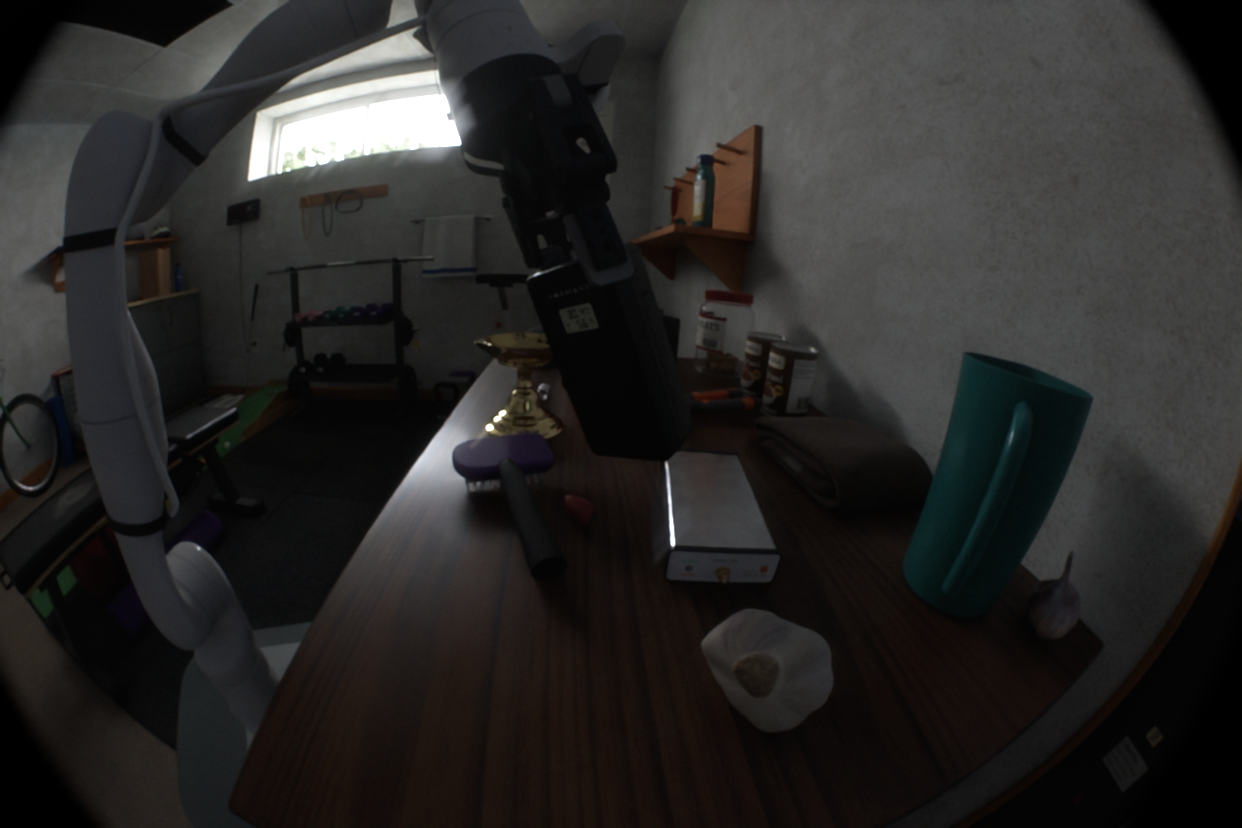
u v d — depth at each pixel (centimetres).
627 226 236.0
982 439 19.1
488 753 14.1
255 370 239.4
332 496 143.8
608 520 34.1
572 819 11.2
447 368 254.9
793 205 75.2
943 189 36.1
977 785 18.2
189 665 35.4
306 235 214.7
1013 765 15.3
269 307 226.4
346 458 175.2
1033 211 23.5
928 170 37.8
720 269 102.1
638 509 36.0
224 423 105.3
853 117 50.7
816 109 60.7
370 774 11.3
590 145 16.5
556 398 63.8
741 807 11.6
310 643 17.6
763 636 16.6
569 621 23.2
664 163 195.4
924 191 39.5
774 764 13.6
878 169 47.9
